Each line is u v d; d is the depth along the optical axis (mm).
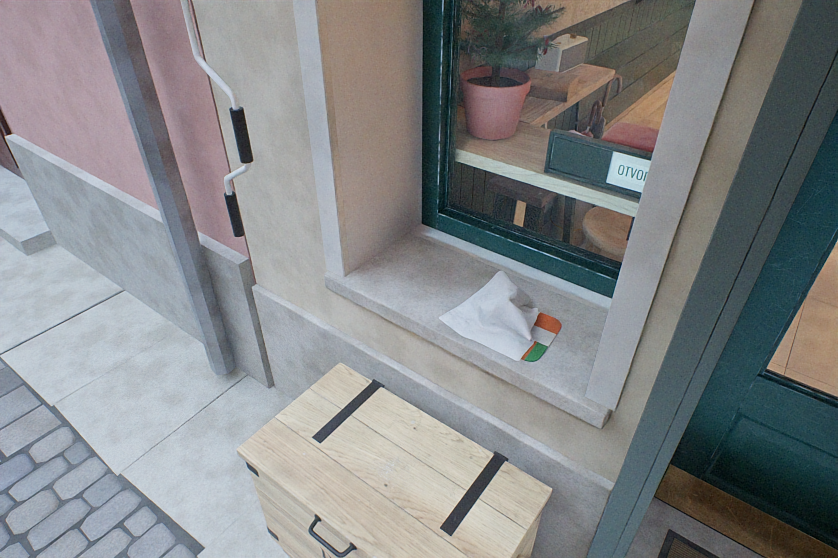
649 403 949
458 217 1694
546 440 1373
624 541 1177
